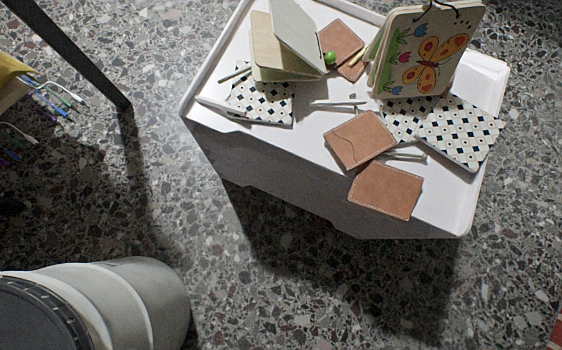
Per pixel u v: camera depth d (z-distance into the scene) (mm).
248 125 370
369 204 356
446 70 343
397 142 370
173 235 705
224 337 654
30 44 813
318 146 370
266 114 367
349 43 406
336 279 706
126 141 759
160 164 750
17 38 815
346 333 675
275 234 724
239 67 382
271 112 368
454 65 338
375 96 369
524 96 890
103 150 748
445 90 383
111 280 429
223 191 743
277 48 356
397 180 352
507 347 695
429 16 294
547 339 707
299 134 372
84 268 433
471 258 745
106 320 349
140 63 824
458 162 357
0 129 743
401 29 303
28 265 664
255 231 722
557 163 836
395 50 321
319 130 376
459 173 374
